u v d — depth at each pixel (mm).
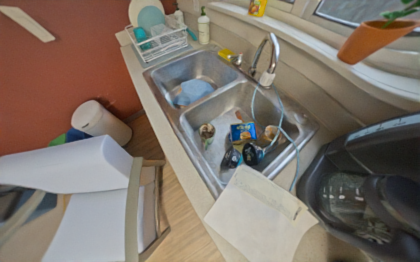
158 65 600
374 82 227
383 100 223
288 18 381
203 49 661
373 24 226
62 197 1056
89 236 584
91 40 690
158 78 630
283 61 433
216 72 692
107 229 613
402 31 188
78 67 753
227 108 637
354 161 231
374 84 225
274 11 407
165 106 461
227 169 511
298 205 274
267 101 475
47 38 549
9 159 461
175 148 379
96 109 897
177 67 652
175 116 436
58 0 494
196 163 350
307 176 288
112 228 618
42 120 813
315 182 271
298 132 395
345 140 256
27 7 473
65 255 536
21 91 633
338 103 326
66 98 839
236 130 499
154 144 1357
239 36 541
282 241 222
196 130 607
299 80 407
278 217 248
